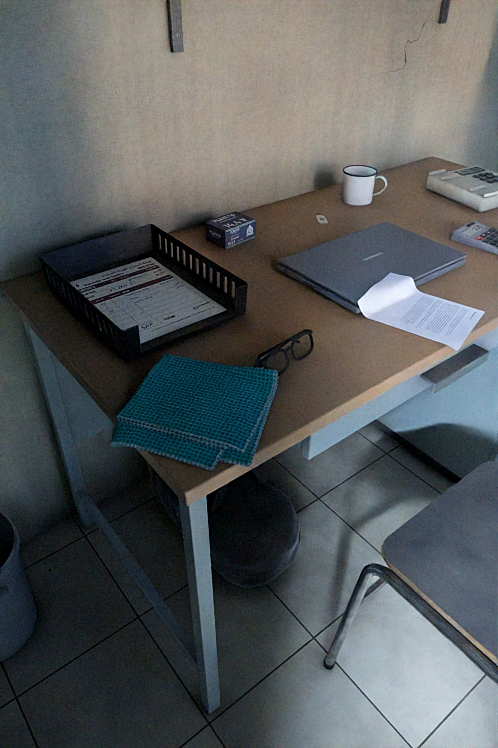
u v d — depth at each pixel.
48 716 1.195
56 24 0.989
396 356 0.945
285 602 1.403
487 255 1.251
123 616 1.372
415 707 1.212
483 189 1.462
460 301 1.091
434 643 1.323
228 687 1.243
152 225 1.217
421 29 1.533
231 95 1.272
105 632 1.340
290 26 1.279
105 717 1.194
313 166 1.533
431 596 0.922
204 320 1.024
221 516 1.320
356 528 1.581
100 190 1.189
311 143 1.488
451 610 0.902
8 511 1.459
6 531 1.259
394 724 1.186
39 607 1.390
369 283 1.092
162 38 1.115
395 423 1.814
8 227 1.108
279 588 1.433
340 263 1.159
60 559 1.497
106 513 1.618
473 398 1.524
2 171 1.052
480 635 0.870
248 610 1.386
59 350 0.955
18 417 1.338
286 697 1.227
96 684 1.247
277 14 1.244
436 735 1.170
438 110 1.743
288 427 0.806
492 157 2.061
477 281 1.155
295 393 0.867
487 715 1.200
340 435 0.926
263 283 1.144
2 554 1.334
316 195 1.540
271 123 1.377
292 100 1.383
